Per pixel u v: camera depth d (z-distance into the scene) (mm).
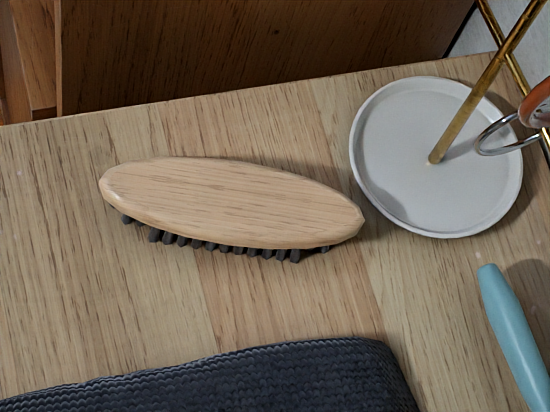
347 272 750
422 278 757
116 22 769
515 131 814
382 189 771
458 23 898
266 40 845
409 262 760
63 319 707
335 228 719
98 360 700
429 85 807
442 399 725
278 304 733
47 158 748
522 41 823
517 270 770
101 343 705
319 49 879
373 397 694
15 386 686
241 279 736
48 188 740
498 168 792
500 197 783
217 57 849
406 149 787
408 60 936
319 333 730
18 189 736
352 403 685
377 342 721
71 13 745
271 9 806
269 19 818
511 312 714
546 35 789
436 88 808
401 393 710
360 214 727
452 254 767
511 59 652
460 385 731
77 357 699
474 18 892
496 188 785
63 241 727
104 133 762
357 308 741
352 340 708
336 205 726
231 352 685
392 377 711
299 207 721
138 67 833
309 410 678
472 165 790
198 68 857
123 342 707
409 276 756
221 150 771
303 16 826
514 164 791
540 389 699
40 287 713
